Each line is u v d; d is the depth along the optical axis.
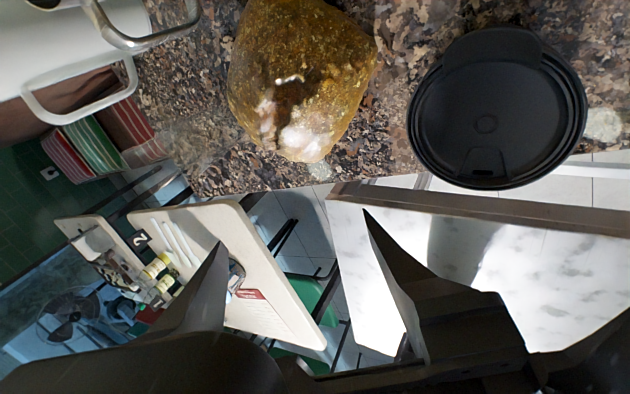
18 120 1.282
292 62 0.256
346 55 0.258
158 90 0.472
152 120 0.524
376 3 0.273
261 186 0.494
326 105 0.276
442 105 0.175
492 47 0.137
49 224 2.318
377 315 0.561
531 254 0.348
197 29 0.374
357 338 0.645
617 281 0.320
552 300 0.371
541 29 0.232
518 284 0.380
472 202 0.384
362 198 0.432
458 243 0.386
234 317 1.357
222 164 0.507
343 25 0.258
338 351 1.520
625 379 0.177
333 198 0.445
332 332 2.653
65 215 2.405
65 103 1.326
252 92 0.280
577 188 1.118
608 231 0.305
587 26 0.220
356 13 0.285
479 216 0.358
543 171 0.168
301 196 1.820
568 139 0.154
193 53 0.399
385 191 0.439
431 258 0.421
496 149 0.178
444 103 0.174
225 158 0.494
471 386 0.105
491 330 0.095
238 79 0.289
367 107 0.334
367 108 0.335
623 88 0.230
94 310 2.256
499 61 0.151
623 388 0.178
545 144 0.163
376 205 0.413
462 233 0.374
